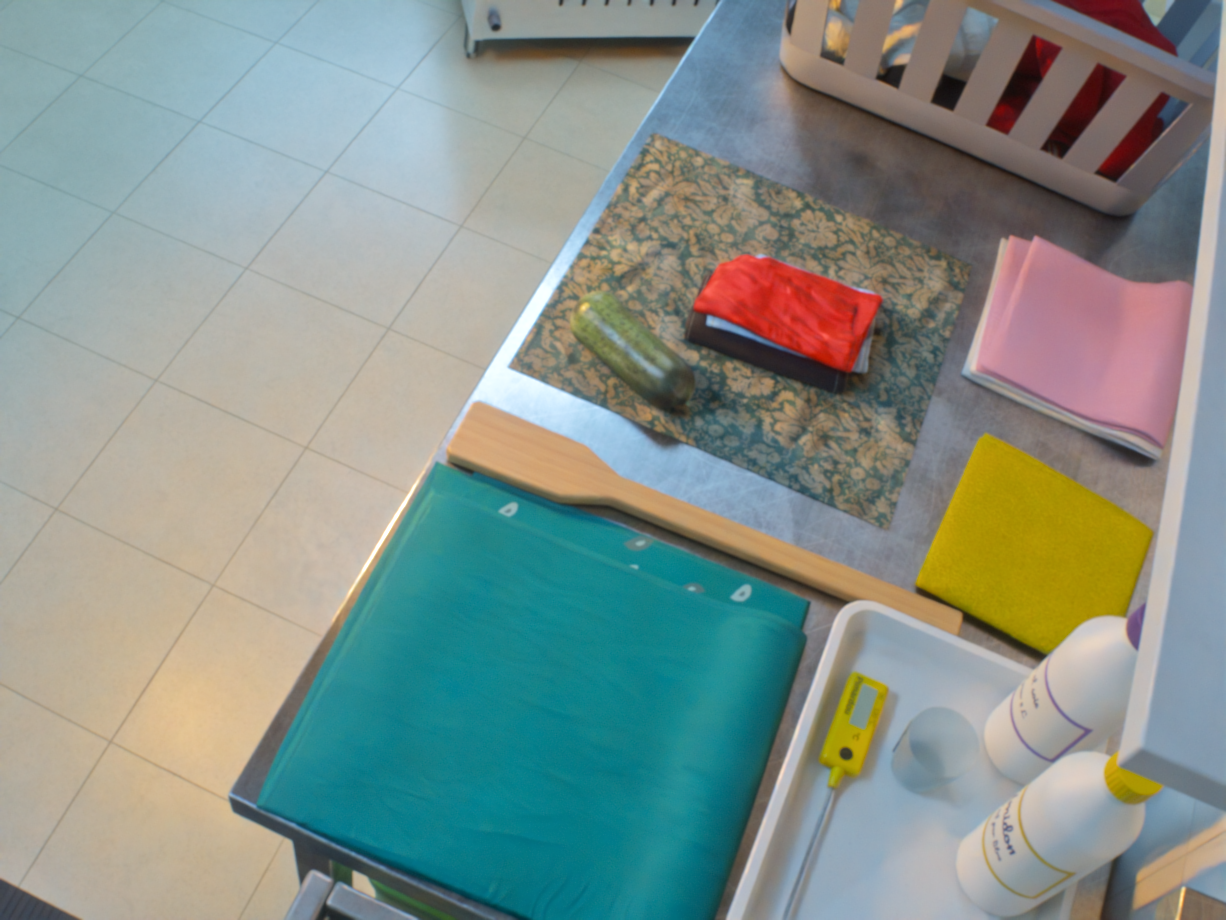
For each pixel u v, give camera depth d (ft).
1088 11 4.872
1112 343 4.484
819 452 4.050
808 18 4.747
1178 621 1.791
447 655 3.435
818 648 3.671
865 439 4.110
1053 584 3.889
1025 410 4.305
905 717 3.586
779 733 3.506
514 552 3.641
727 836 3.260
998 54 4.510
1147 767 1.699
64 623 6.389
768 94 4.977
